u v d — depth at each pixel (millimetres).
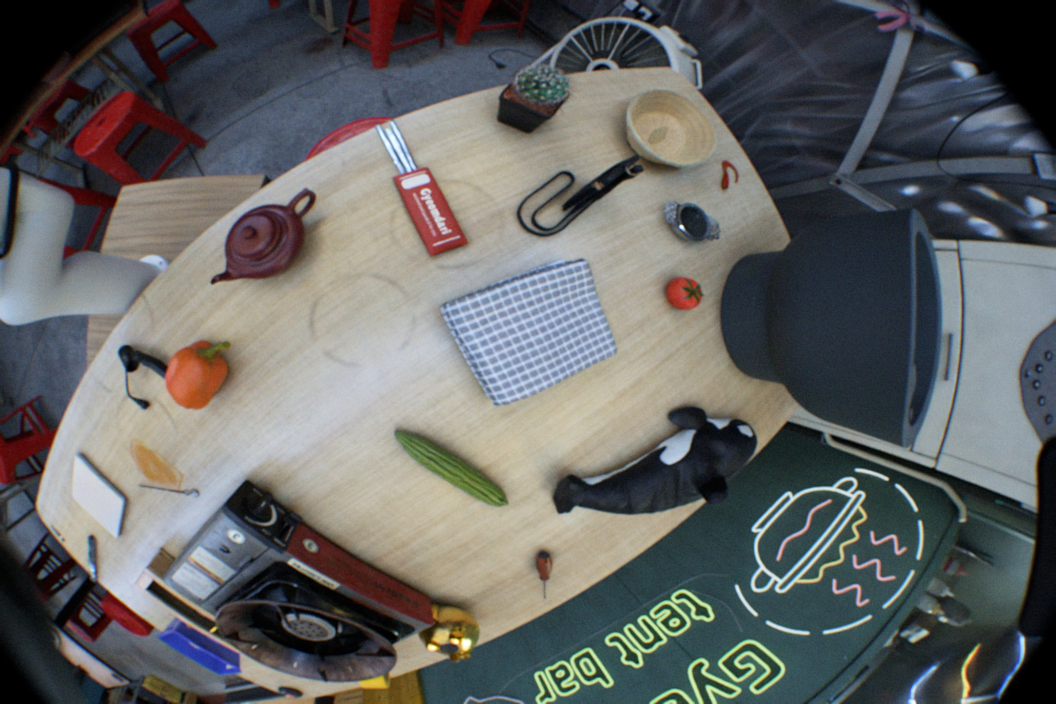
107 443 266
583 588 588
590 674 815
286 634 344
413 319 388
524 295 348
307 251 329
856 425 320
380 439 409
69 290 131
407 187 332
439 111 320
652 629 892
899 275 190
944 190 563
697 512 1273
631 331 476
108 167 301
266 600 264
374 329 377
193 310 294
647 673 730
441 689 952
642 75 371
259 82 596
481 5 536
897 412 232
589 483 483
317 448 386
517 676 920
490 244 391
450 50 792
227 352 324
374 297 368
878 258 214
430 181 338
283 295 333
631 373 492
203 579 277
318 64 654
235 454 351
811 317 316
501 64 854
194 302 293
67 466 224
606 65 620
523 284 341
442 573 484
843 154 1051
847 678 313
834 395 322
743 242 508
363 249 349
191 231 323
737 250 507
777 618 662
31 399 468
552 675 875
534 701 781
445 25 722
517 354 364
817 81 722
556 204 401
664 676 690
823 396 343
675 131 418
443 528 464
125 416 277
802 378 364
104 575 260
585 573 576
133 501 295
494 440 454
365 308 368
